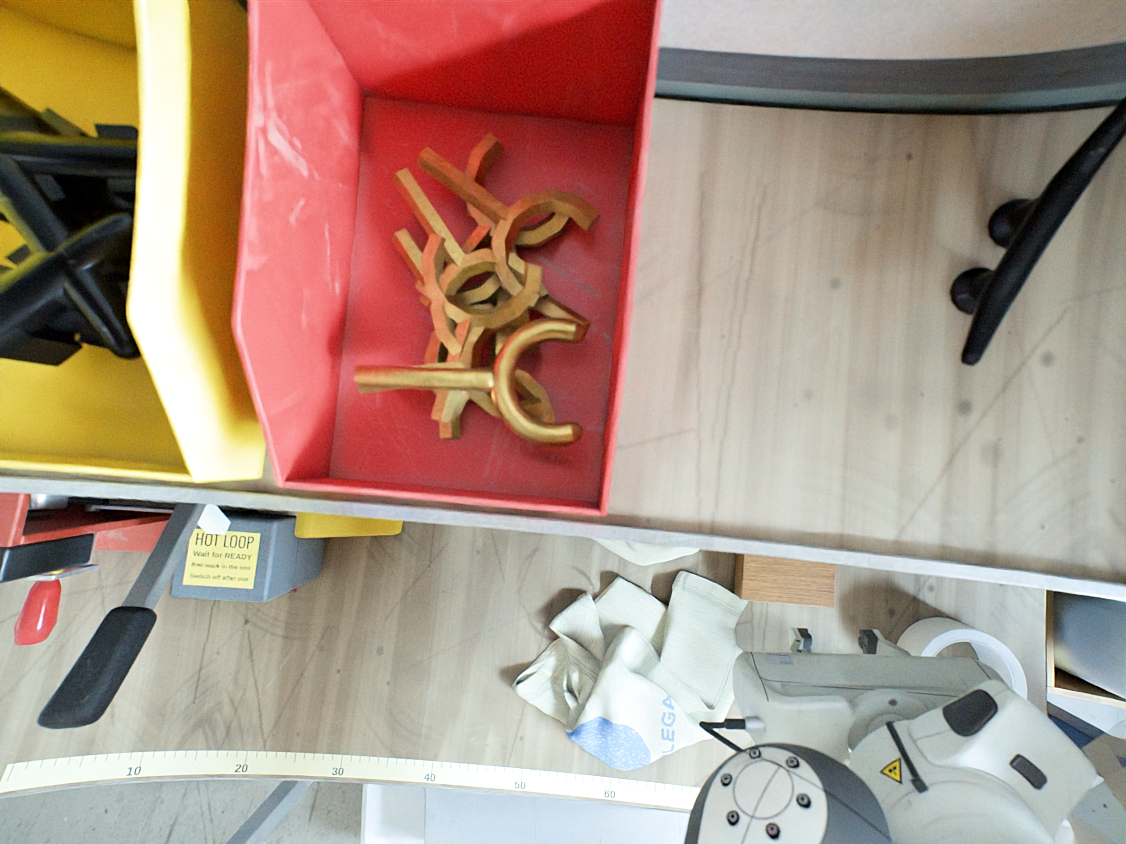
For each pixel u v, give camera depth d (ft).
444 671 2.498
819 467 1.315
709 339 1.323
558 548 2.515
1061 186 1.220
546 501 1.176
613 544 2.485
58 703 1.591
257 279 0.965
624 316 0.929
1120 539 1.312
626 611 2.489
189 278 1.028
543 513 1.310
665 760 2.490
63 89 1.321
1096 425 1.319
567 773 2.486
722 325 1.324
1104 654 2.805
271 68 0.975
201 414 1.091
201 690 2.495
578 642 2.467
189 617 2.503
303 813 5.378
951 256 1.330
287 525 2.152
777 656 1.830
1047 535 1.312
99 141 1.144
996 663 2.404
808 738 1.650
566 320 1.175
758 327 1.324
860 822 1.120
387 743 2.489
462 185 1.229
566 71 1.162
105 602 2.505
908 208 1.333
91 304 1.147
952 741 1.425
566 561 2.513
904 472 1.315
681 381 1.320
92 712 1.597
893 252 1.330
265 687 2.495
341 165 1.228
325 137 1.154
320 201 1.151
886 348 1.323
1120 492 1.315
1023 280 1.215
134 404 1.302
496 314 1.223
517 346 1.170
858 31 1.145
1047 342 1.324
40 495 2.081
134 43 1.299
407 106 1.324
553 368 1.307
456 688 2.496
